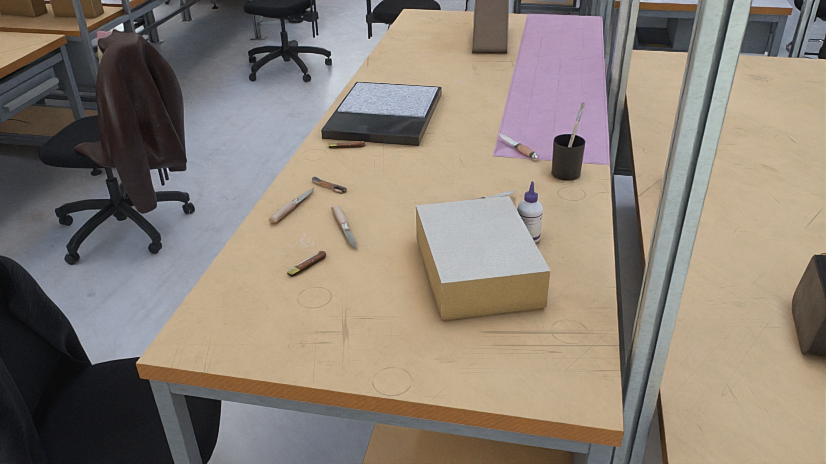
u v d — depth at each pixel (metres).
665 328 1.273
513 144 2.075
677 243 1.196
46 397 1.864
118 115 2.800
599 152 2.056
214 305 1.496
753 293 1.726
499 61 2.706
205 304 1.499
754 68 2.992
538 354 1.356
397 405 1.272
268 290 1.536
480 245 1.490
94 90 3.742
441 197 1.857
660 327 1.274
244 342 1.398
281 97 4.785
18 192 3.752
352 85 2.524
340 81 5.014
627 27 2.474
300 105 4.666
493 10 2.690
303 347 1.383
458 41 2.911
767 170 2.244
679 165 1.102
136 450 1.690
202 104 4.706
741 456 1.322
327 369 1.331
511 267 1.423
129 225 3.461
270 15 4.819
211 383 1.341
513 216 1.583
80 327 2.829
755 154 2.337
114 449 1.694
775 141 2.414
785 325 1.627
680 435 1.365
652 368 1.328
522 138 2.141
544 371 1.318
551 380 1.299
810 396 1.444
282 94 4.829
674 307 1.245
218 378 1.329
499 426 1.249
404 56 2.769
